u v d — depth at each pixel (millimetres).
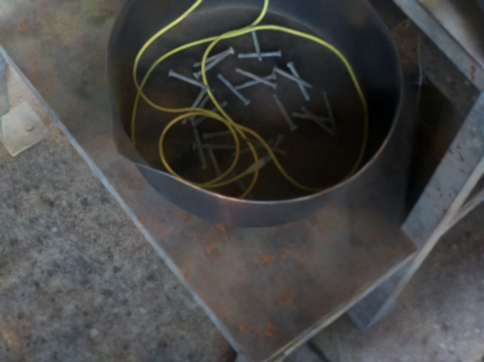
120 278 1525
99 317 1492
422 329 1465
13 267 1536
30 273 1531
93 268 1534
